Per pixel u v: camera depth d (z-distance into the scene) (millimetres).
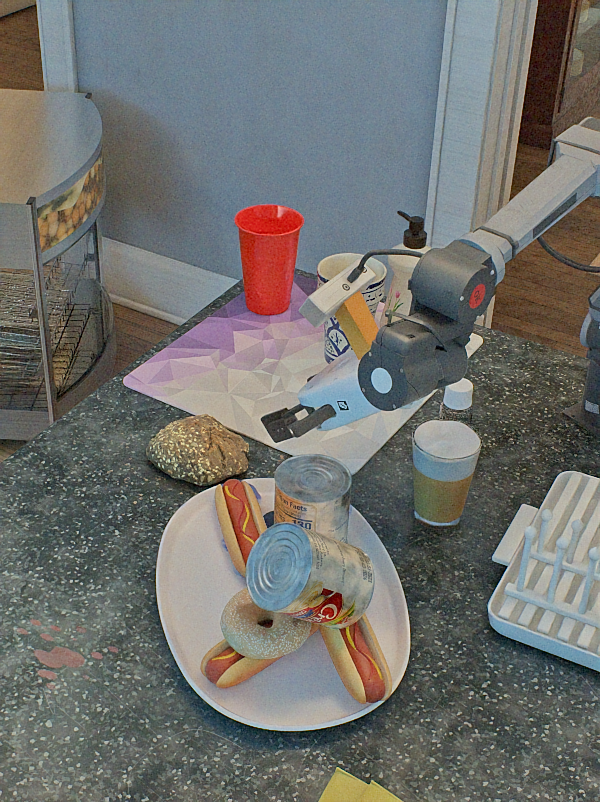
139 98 3114
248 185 3072
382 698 1096
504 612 1184
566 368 1609
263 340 1636
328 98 2824
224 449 1385
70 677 1140
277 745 1082
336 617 1094
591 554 1129
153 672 1148
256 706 1109
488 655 1180
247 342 1631
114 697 1122
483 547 1310
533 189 1149
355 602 1094
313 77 2817
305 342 1635
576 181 1152
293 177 2987
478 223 2807
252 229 1681
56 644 1174
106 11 3031
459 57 2588
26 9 5704
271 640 1105
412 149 2776
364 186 2893
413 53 2656
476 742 1092
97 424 1472
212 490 1344
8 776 1046
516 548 1266
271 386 1546
